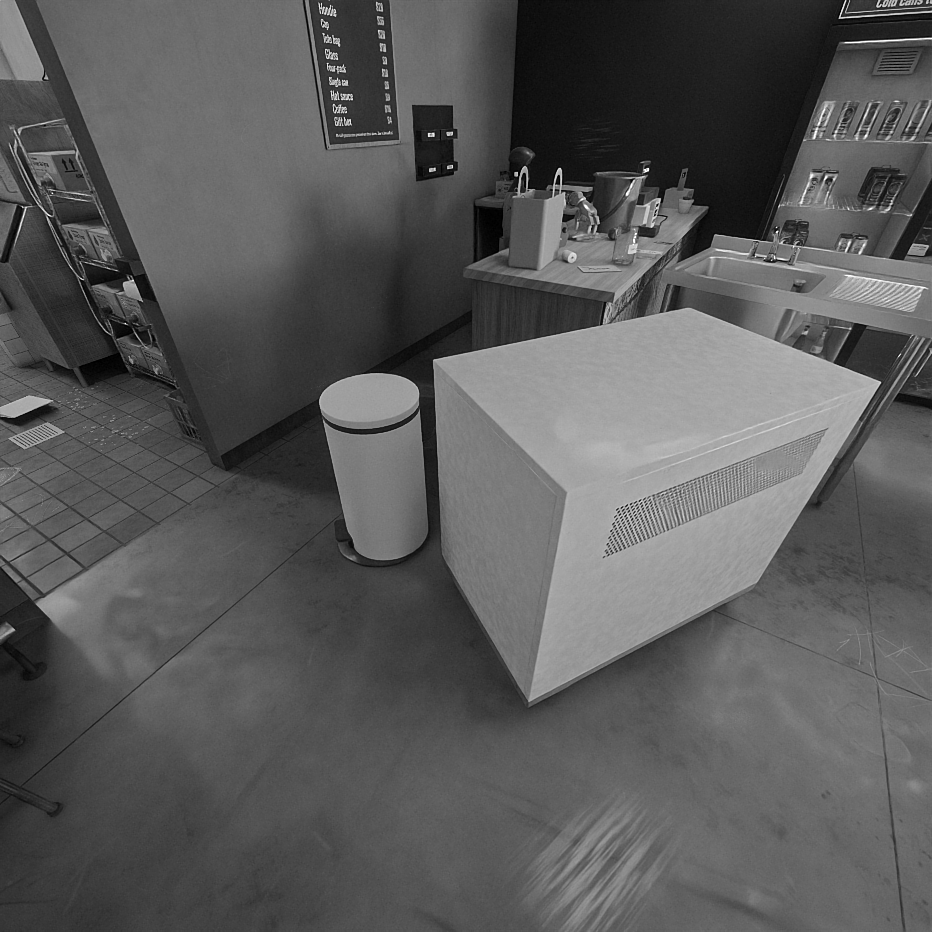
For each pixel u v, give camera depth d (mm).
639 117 3181
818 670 1527
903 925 1049
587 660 1335
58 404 2911
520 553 1080
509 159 2410
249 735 1369
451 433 1285
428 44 2621
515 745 1347
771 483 1209
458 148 3146
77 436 2625
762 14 2647
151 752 1332
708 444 950
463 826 1195
